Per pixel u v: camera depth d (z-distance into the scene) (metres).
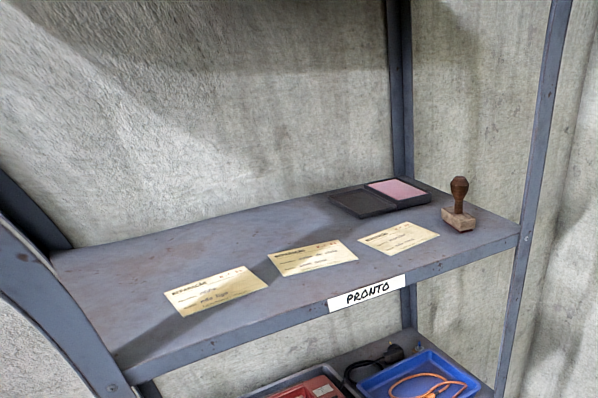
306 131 0.680
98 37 0.512
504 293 1.278
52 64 0.506
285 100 0.633
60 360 0.637
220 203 0.660
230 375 0.846
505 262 1.199
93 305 0.465
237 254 0.560
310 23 0.602
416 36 0.700
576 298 1.312
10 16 0.492
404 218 0.665
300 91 0.639
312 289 0.497
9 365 0.610
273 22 0.578
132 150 0.557
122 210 0.583
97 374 0.368
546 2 0.823
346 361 0.969
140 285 0.499
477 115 0.868
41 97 0.511
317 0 0.596
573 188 1.158
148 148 0.565
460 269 1.096
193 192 0.626
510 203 1.079
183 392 0.801
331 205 0.699
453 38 0.741
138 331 0.429
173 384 0.779
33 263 0.306
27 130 0.515
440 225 0.649
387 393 0.889
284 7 0.579
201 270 0.527
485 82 0.833
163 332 0.429
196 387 0.813
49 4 0.497
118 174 0.561
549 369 1.541
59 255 0.550
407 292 1.013
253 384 0.892
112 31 0.514
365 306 0.964
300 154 0.695
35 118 0.514
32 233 0.546
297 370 0.944
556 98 0.974
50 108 0.515
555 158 1.090
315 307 0.482
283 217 0.657
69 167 0.538
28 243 0.554
